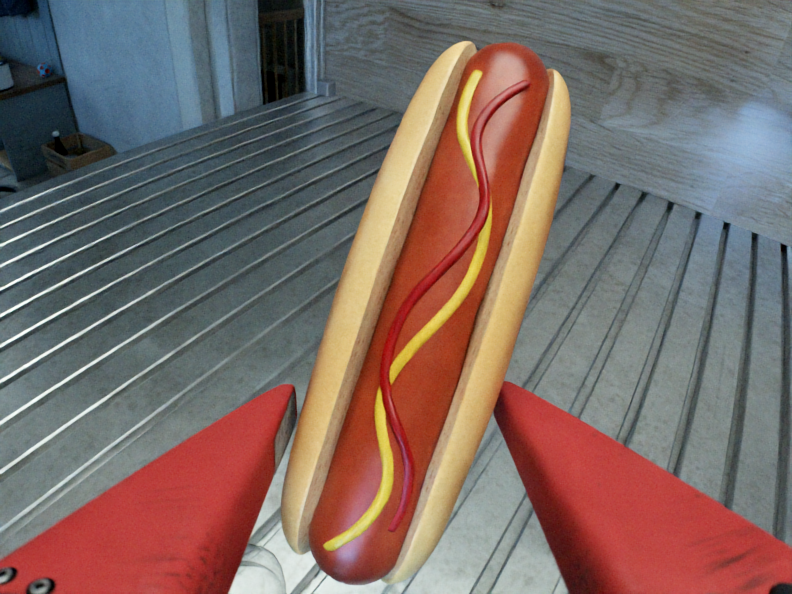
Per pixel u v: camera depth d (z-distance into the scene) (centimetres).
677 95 64.8
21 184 232.2
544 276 53.9
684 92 64.1
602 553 6.7
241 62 166.3
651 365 45.8
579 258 57.3
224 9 151.8
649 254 61.8
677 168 69.6
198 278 48.8
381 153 76.4
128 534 6.9
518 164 12.3
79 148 245.4
